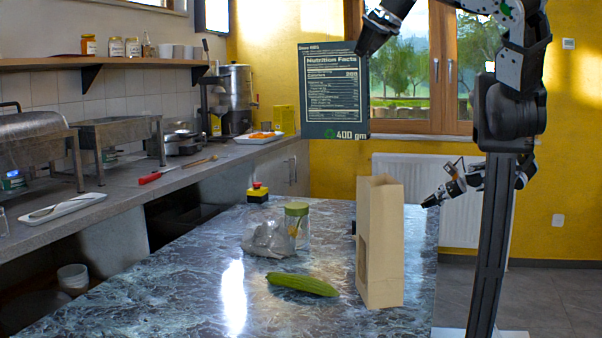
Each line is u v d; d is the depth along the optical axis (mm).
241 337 759
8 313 1077
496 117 648
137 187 1327
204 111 2400
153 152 1896
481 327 894
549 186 2363
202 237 1304
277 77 2875
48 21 1504
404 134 2709
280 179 2416
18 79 1387
